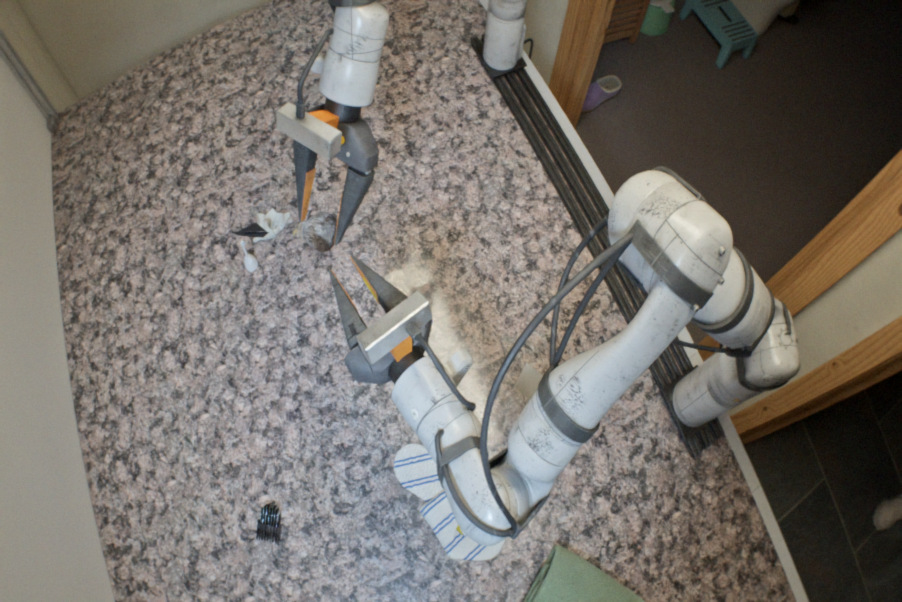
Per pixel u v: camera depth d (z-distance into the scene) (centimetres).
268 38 132.2
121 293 107.5
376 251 111.9
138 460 96.0
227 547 91.7
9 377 77.7
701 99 225.4
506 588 91.1
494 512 54.2
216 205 115.0
